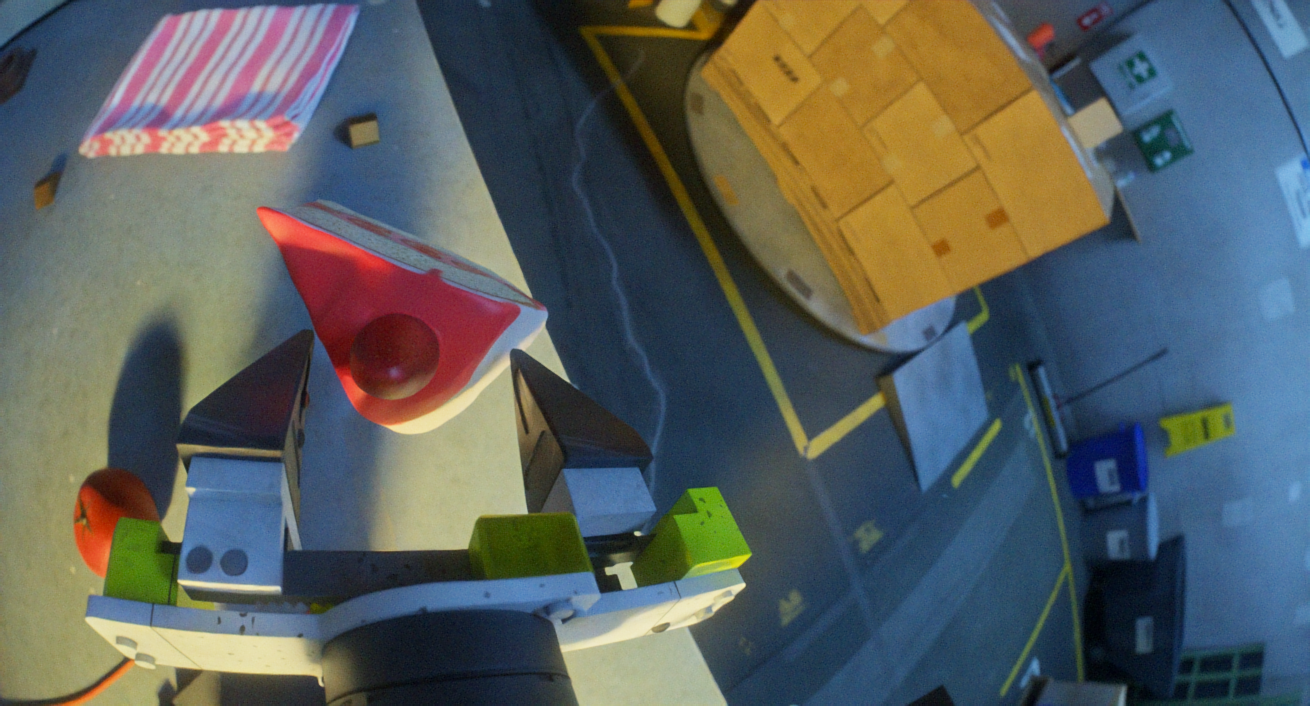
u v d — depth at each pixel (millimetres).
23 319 152
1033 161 954
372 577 87
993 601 1879
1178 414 2027
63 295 176
